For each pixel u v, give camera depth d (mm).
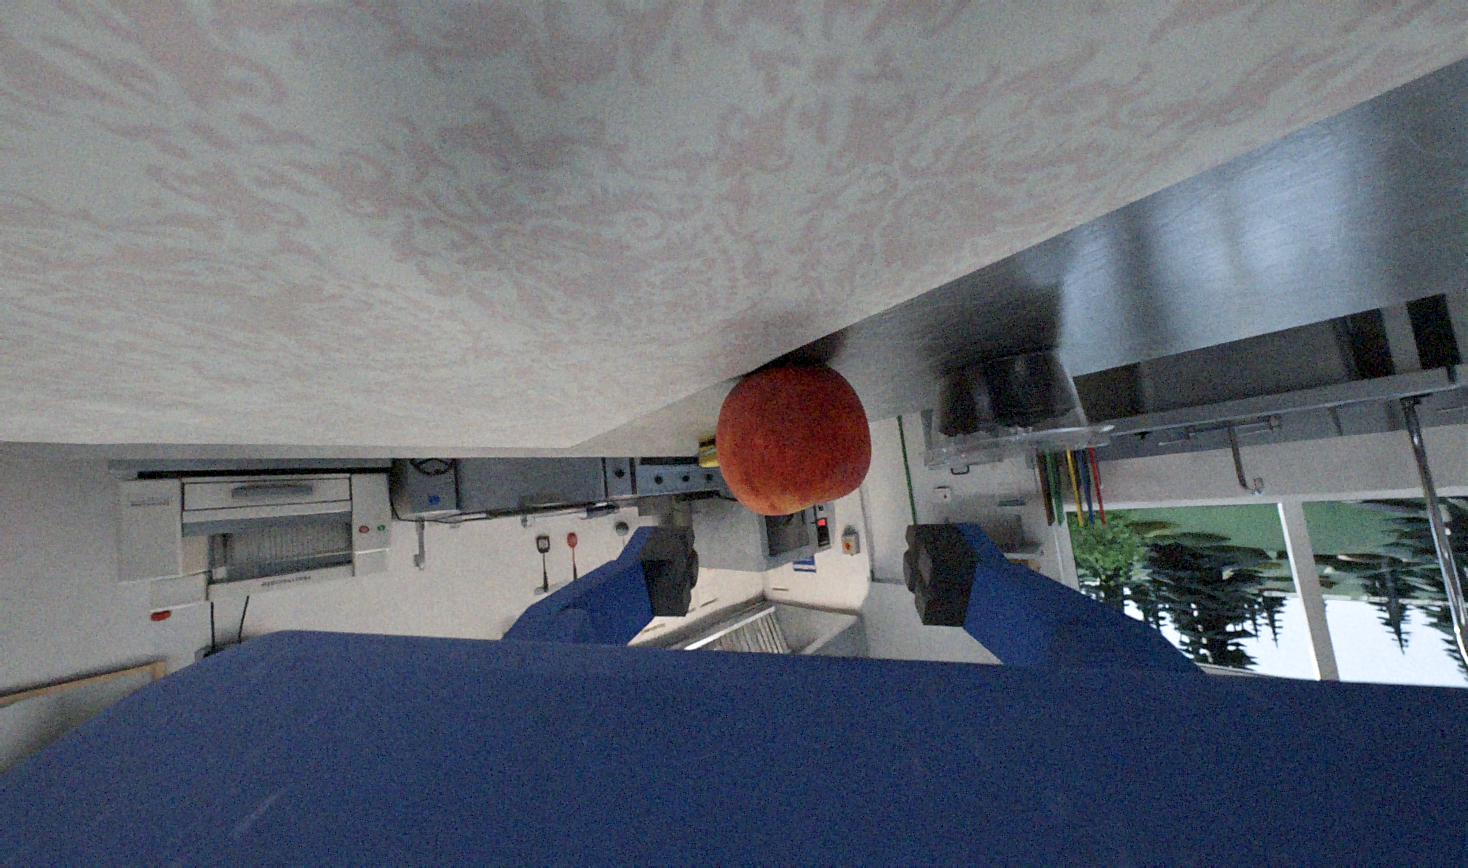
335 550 1623
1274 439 1593
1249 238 97
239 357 97
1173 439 1788
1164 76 51
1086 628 57
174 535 1054
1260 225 92
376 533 1343
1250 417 1537
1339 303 156
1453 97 61
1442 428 1358
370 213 58
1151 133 60
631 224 67
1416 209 92
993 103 52
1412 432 1354
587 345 112
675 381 156
